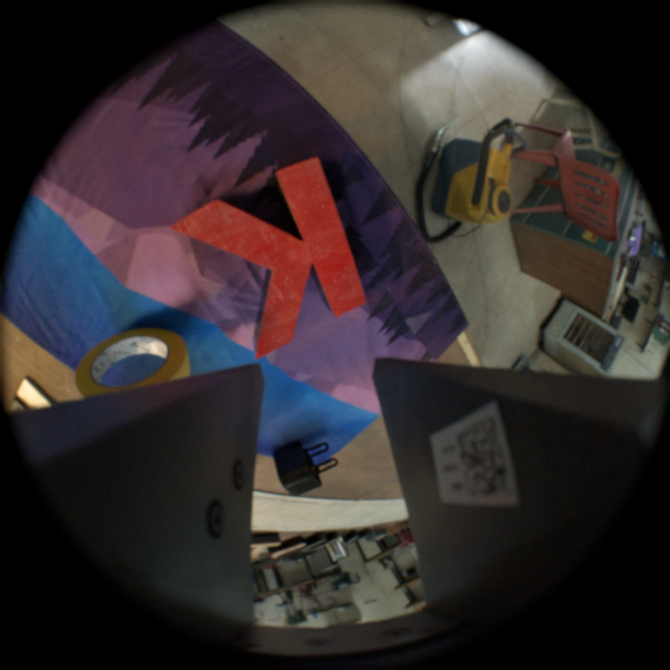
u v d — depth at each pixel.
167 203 0.169
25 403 0.152
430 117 0.859
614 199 0.510
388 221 0.260
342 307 0.247
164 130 0.131
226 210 0.163
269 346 0.239
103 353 0.165
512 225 1.384
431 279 0.325
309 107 0.167
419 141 0.920
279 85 0.145
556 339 2.159
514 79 0.766
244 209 0.201
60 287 0.147
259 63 0.125
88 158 0.106
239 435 0.058
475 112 0.885
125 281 0.183
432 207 1.096
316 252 0.209
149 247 0.181
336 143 0.196
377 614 1.945
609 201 0.549
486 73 0.733
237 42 0.102
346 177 0.218
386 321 0.332
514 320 2.033
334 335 0.312
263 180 0.193
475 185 0.843
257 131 0.166
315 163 0.168
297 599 2.677
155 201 0.163
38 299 0.134
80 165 0.104
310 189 0.179
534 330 2.387
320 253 0.211
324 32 0.494
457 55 0.648
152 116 0.117
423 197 1.089
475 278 1.518
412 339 0.370
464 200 0.919
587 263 0.956
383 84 0.714
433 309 0.356
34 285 0.125
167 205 0.170
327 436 0.417
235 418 0.057
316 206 0.188
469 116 0.894
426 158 0.979
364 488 0.625
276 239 0.191
